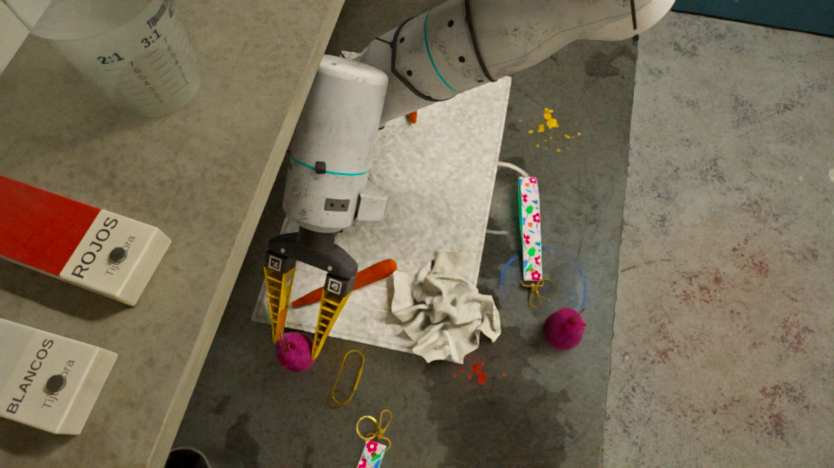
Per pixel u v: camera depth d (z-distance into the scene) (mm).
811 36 2173
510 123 935
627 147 914
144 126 386
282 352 715
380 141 918
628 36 532
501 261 832
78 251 323
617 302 1731
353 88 557
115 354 316
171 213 358
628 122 934
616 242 843
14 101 396
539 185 885
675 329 1693
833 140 1972
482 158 902
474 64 570
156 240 332
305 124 580
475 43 549
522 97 958
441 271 811
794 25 2148
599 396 749
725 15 2181
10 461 296
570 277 820
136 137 382
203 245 348
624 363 1652
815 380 1626
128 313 330
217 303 339
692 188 1896
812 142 1969
